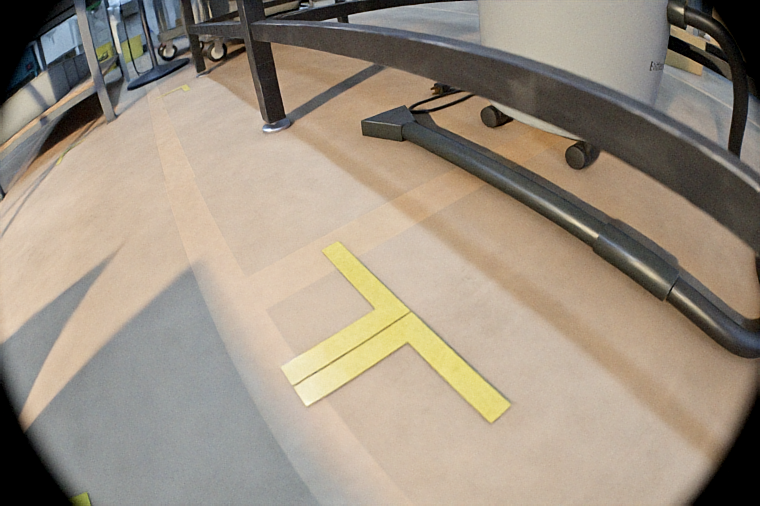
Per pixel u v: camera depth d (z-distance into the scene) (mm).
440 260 410
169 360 333
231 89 1003
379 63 323
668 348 282
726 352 253
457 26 1436
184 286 412
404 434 271
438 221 458
